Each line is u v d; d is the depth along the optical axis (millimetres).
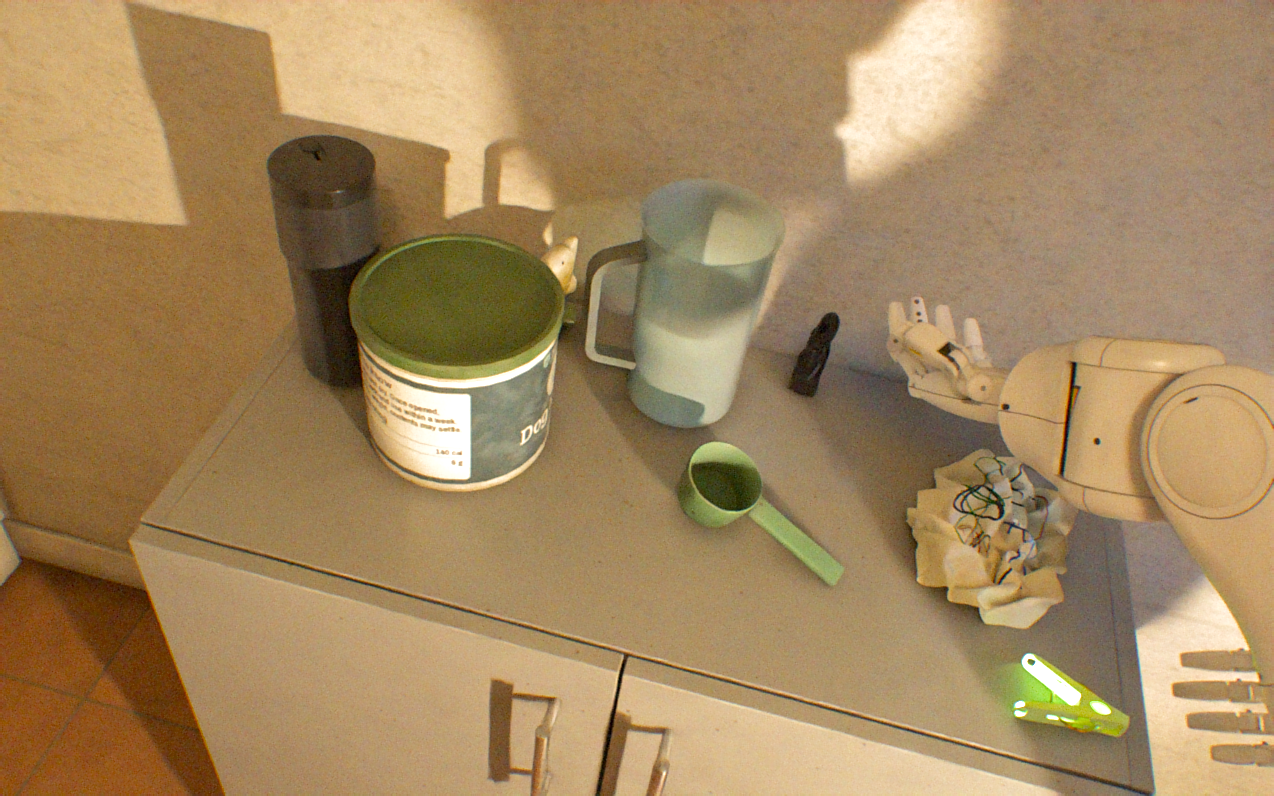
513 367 799
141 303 1254
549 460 925
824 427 996
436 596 813
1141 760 785
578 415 968
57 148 1118
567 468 921
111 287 1247
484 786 971
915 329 698
